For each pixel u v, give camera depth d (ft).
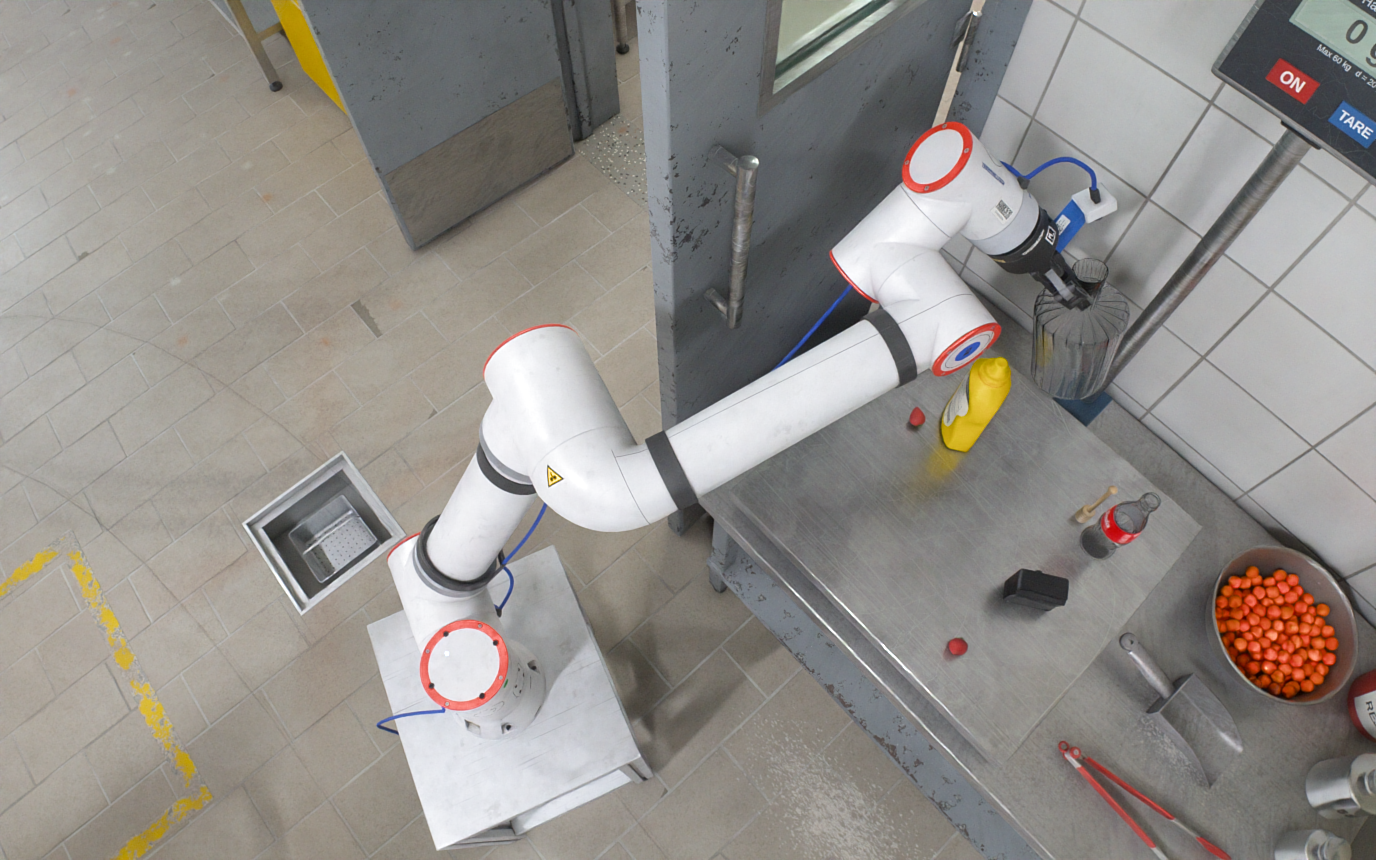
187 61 9.065
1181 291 3.311
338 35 5.544
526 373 2.761
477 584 3.533
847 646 3.879
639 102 8.428
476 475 3.106
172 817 5.412
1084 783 3.551
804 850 5.259
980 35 3.684
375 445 6.708
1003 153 4.039
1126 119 3.373
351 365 7.069
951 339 2.577
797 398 2.606
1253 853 3.361
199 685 5.842
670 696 5.740
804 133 3.275
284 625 6.041
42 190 8.237
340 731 5.682
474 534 3.276
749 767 5.510
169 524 6.436
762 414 2.607
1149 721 3.658
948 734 3.679
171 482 6.612
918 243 2.718
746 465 2.658
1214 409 3.934
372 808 5.443
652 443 2.656
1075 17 3.265
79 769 5.561
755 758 5.535
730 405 2.649
